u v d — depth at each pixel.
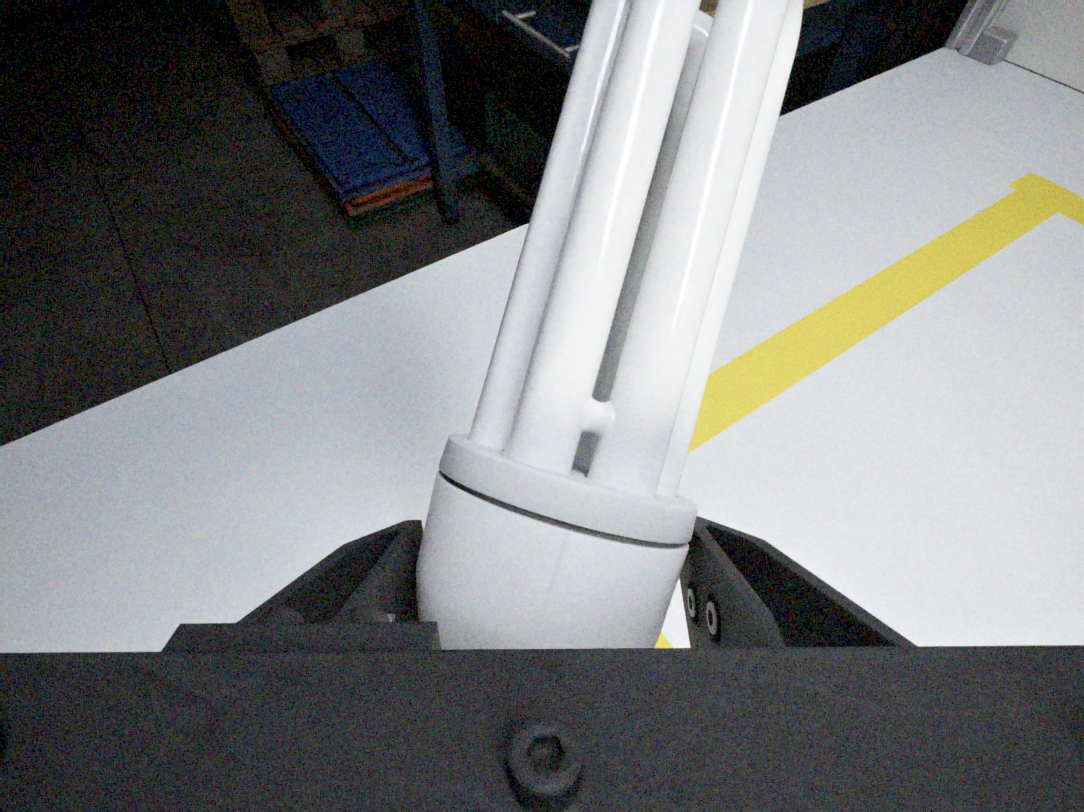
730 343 0.393
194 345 1.301
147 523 0.310
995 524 0.317
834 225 0.470
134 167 1.703
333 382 0.368
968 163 0.527
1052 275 0.439
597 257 0.091
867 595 0.293
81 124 1.837
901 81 0.618
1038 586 0.297
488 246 0.449
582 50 0.107
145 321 1.342
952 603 0.291
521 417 0.092
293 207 1.602
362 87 1.738
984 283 0.432
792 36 0.107
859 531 0.314
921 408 0.363
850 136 0.551
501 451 0.100
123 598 0.287
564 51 0.733
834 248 0.453
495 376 0.104
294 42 1.710
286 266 1.460
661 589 0.092
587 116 0.104
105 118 1.861
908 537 0.312
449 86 1.893
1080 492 0.330
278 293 1.403
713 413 0.358
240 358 0.379
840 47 0.890
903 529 0.315
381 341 0.389
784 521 0.316
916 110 0.582
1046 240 0.463
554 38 0.800
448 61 1.903
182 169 1.701
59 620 0.280
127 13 2.332
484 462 0.089
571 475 0.092
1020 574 0.301
